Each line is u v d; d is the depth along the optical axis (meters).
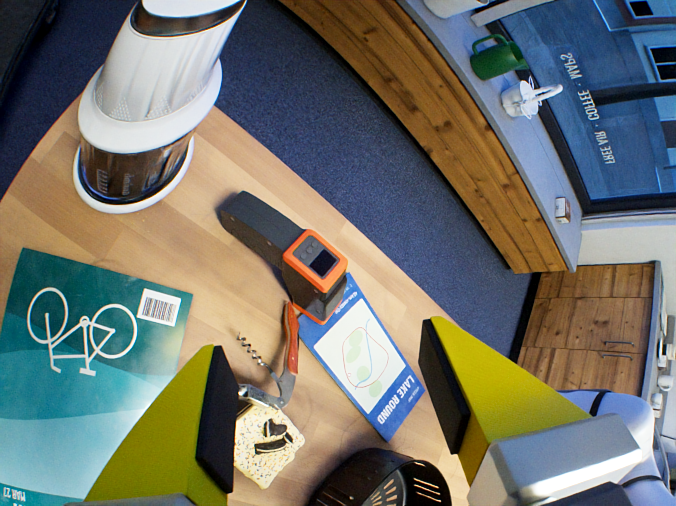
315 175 1.076
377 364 0.489
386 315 0.499
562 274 2.210
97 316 0.213
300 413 0.408
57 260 0.166
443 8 0.734
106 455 0.229
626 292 1.889
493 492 0.059
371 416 0.491
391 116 1.254
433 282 1.633
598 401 0.480
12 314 0.131
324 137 1.065
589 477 0.058
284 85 0.882
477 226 1.827
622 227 1.719
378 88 1.084
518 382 0.073
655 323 1.693
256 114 0.845
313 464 0.429
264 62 0.789
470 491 0.071
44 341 0.169
